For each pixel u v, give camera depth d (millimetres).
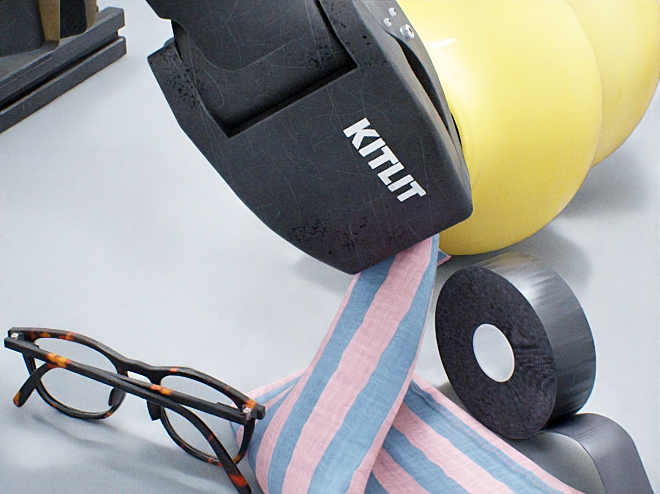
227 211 848
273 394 625
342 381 552
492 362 636
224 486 599
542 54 695
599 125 725
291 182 513
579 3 778
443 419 646
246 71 491
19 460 614
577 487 602
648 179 901
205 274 774
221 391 589
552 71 697
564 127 707
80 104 1008
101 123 975
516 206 732
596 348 708
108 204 855
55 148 934
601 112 725
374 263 550
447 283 637
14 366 684
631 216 850
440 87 545
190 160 918
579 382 600
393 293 555
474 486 599
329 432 546
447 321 645
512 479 604
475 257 798
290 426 564
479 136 692
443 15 699
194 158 922
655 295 760
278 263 787
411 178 512
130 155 925
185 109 498
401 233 535
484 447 626
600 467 585
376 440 546
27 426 638
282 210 521
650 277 778
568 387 597
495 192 725
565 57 698
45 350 620
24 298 747
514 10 694
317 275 775
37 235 815
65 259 788
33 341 634
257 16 478
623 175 906
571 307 599
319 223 525
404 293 553
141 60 1097
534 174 719
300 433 556
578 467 615
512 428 626
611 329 725
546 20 696
